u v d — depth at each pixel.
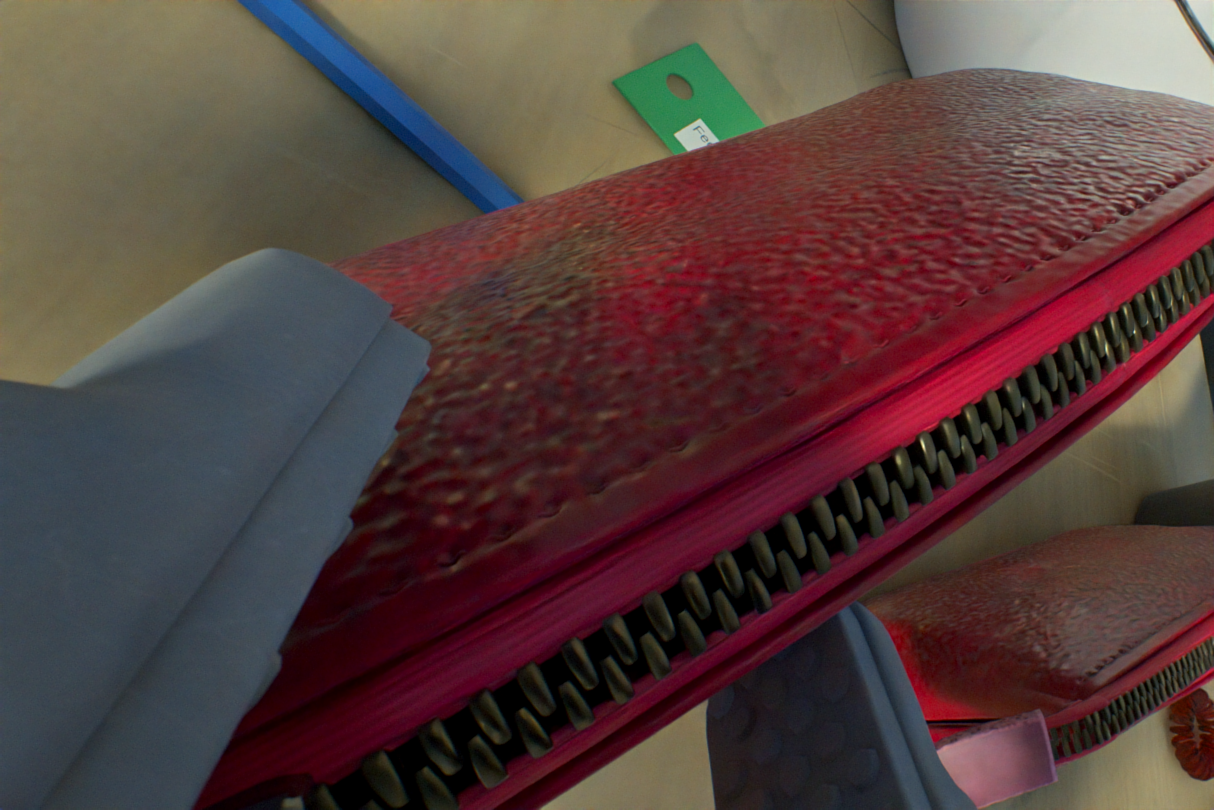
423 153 0.177
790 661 0.069
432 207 0.179
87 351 0.130
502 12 0.212
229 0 0.164
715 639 0.050
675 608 0.073
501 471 0.052
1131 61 0.303
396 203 0.173
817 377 0.059
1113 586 0.207
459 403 0.058
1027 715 0.145
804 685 0.066
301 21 0.165
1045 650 0.174
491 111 0.198
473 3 0.206
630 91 0.231
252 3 0.162
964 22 0.339
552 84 0.215
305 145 0.164
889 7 0.377
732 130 0.258
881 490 0.056
